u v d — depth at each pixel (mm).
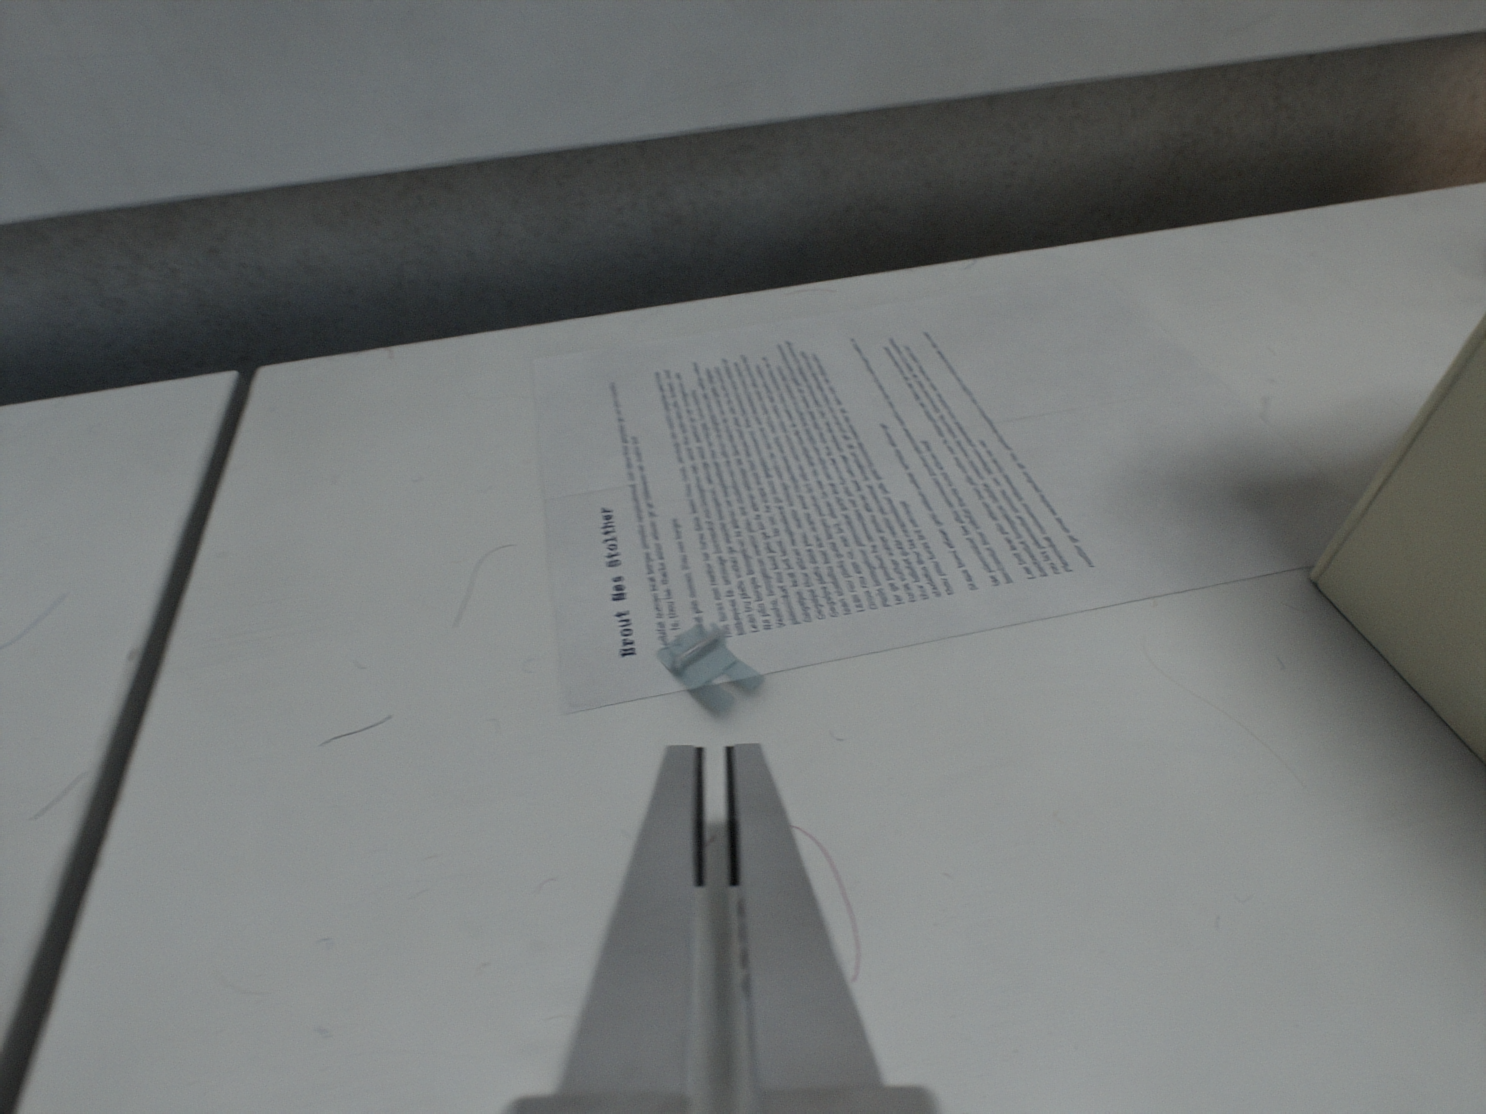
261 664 287
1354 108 501
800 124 443
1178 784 239
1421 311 399
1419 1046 192
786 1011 116
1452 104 512
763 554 310
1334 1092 187
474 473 352
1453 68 495
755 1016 116
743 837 160
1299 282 422
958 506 322
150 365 465
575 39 361
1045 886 221
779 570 304
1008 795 240
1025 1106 188
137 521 342
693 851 163
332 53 347
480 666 281
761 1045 111
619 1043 111
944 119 457
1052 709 258
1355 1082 188
